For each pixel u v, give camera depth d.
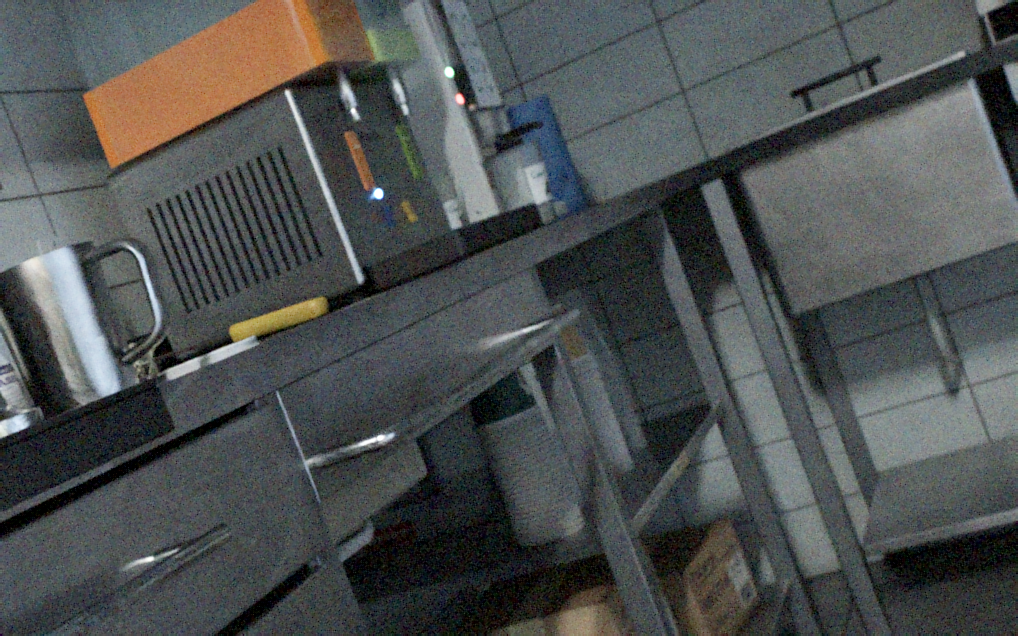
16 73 2.100
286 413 1.117
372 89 2.103
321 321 1.179
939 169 2.383
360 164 1.929
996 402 2.928
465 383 1.262
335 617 1.044
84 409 0.853
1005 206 2.355
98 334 1.012
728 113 3.022
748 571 2.464
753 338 3.100
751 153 2.463
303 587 1.019
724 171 2.488
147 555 0.870
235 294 1.956
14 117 2.062
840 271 2.481
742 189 2.522
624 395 3.248
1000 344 2.901
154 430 0.909
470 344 1.506
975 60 2.293
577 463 1.782
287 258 1.910
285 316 1.598
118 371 1.018
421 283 1.394
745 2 2.962
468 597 2.816
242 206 1.921
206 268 1.966
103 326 1.016
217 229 1.946
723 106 3.023
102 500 0.848
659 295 3.165
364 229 1.920
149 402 0.914
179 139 1.951
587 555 1.842
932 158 2.384
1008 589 2.657
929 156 2.385
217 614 0.915
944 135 2.369
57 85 2.184
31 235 2.010
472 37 2.442
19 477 0.783
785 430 3.114
